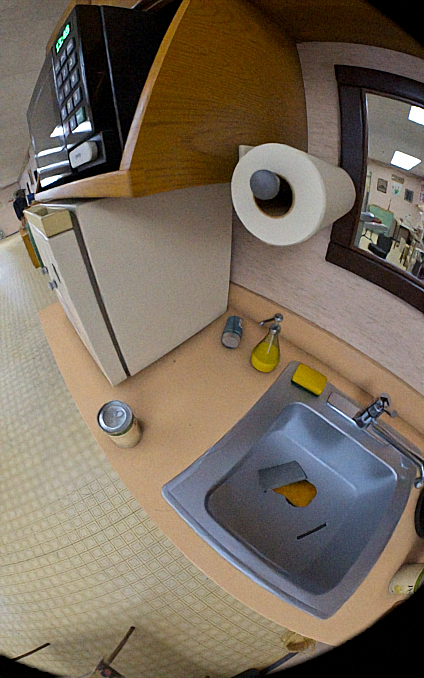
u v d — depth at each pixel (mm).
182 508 309
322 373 494
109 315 432
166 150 159
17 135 1676
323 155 286
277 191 138
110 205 322
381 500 187
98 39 101
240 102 166
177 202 399
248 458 496
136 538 749
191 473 368
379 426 269
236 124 183
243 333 664
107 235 347
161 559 636
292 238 165
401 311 281
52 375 1742
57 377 1721
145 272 437
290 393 472
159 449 421
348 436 337
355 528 186
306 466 429
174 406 504
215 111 159
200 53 105
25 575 423
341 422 370
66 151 272
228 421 452
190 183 193
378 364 363
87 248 337
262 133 212
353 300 391
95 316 410
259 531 322
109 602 380
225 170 211
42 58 461
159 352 596
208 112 156
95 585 474
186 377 567
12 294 3118
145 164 156
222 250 560
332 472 384
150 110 128
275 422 457
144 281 447
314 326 509
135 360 548
